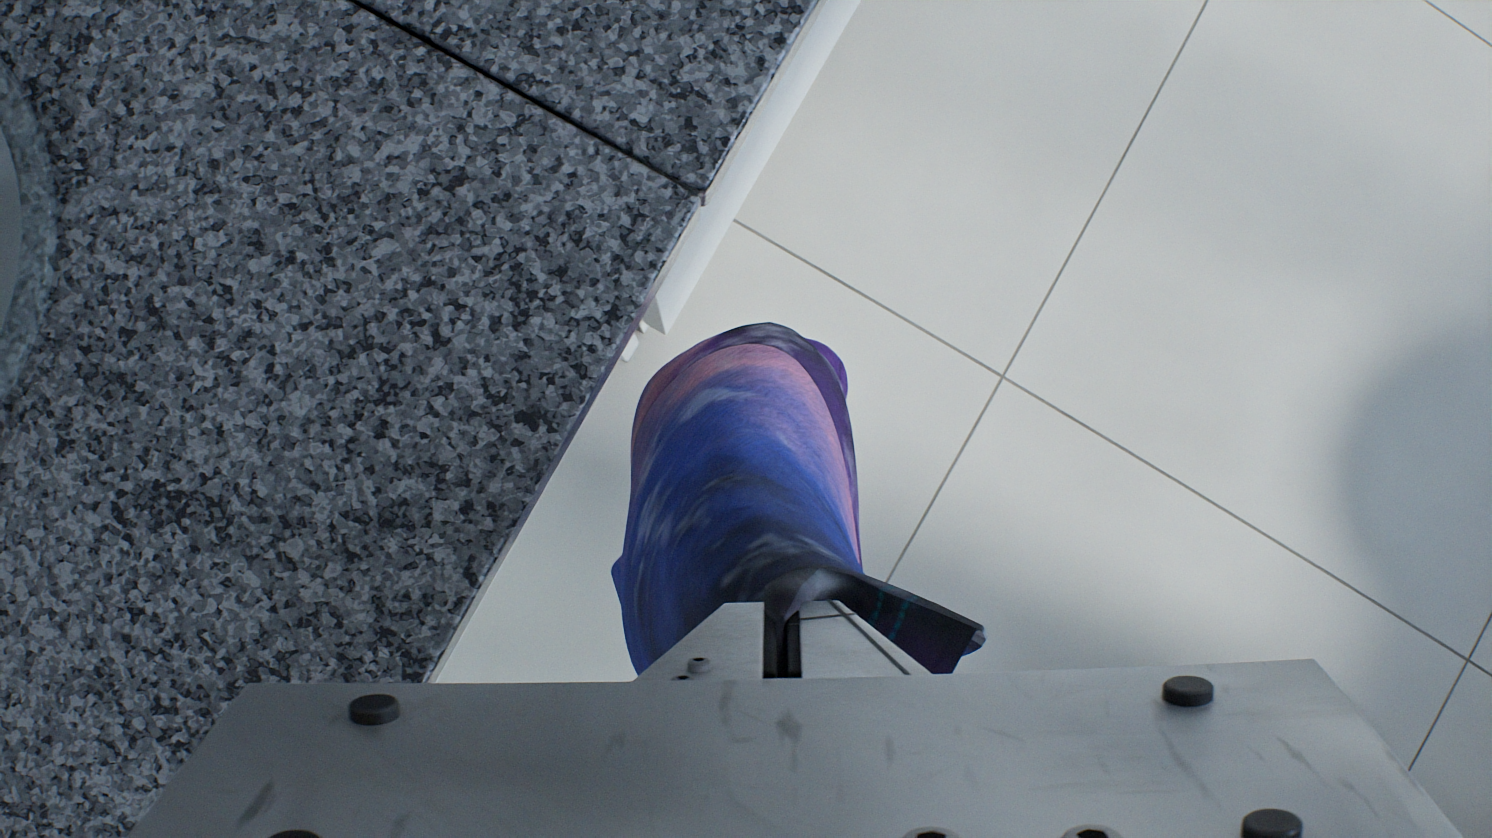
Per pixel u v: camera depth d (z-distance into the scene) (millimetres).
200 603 429
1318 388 1316
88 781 428
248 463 429
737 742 190
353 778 182
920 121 1315
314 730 196
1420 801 164
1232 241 1317
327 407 430
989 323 1314
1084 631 1312
